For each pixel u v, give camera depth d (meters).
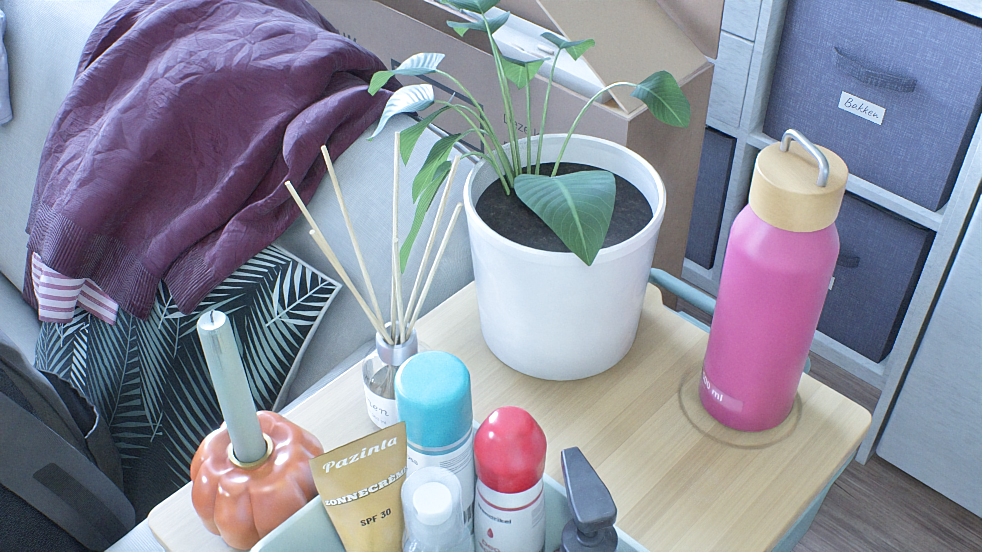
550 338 0.731
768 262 0.617
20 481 0.797
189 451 1.009
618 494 0.689
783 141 0.610
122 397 1.053
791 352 0.668
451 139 0.800
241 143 1.036
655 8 1.359
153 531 0.674
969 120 1.406
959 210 1.272
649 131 1.314
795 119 1.623
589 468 0.520
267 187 1.027
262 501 0.619
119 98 1.084
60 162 1.073
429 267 0.954
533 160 0.782
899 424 1.532
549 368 0.758
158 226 1.027
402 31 1.508
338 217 0.986
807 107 1.593
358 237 0.974
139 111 1.043
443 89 1.509
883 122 1.504
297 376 1.032
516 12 1.591
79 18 1.272
